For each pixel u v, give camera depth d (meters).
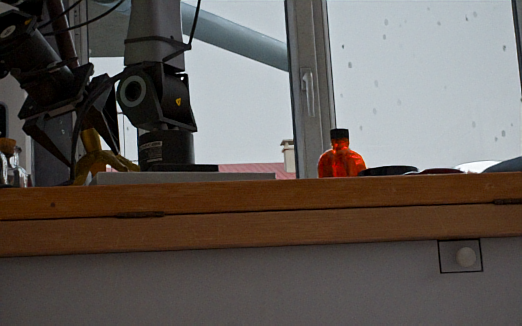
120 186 1.288
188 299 1.299
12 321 1.266
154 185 1.294
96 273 1.290
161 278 1.299
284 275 1.320
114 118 1.638
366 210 1.322
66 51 1.655
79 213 1.275
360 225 1.317
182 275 1.303
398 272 1.340
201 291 1.303
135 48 1.441
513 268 1.360
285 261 1.324
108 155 1.633
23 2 1.590
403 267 1.342
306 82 3.434
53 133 1.648
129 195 1.287
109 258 1.296
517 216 1.346
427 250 1.350
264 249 1.323
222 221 1.296
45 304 1.275
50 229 1.267
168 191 1.294
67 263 1.288
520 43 3.660
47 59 1.570
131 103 1.418
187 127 1.438
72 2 3.448
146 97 1.406
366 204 1.324
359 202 1.323
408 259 1.345
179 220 1.289
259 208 1.305
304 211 1.312
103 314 1.282
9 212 1.265
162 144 1.397
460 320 1.338
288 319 1.310
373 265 1.337
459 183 1.345
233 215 1.299
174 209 1.291
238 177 1.342
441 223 1.331
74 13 3.454
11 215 1.264
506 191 1.351
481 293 1.348
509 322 1.345
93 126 1.608
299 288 1.319
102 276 1.291
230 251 1.317
